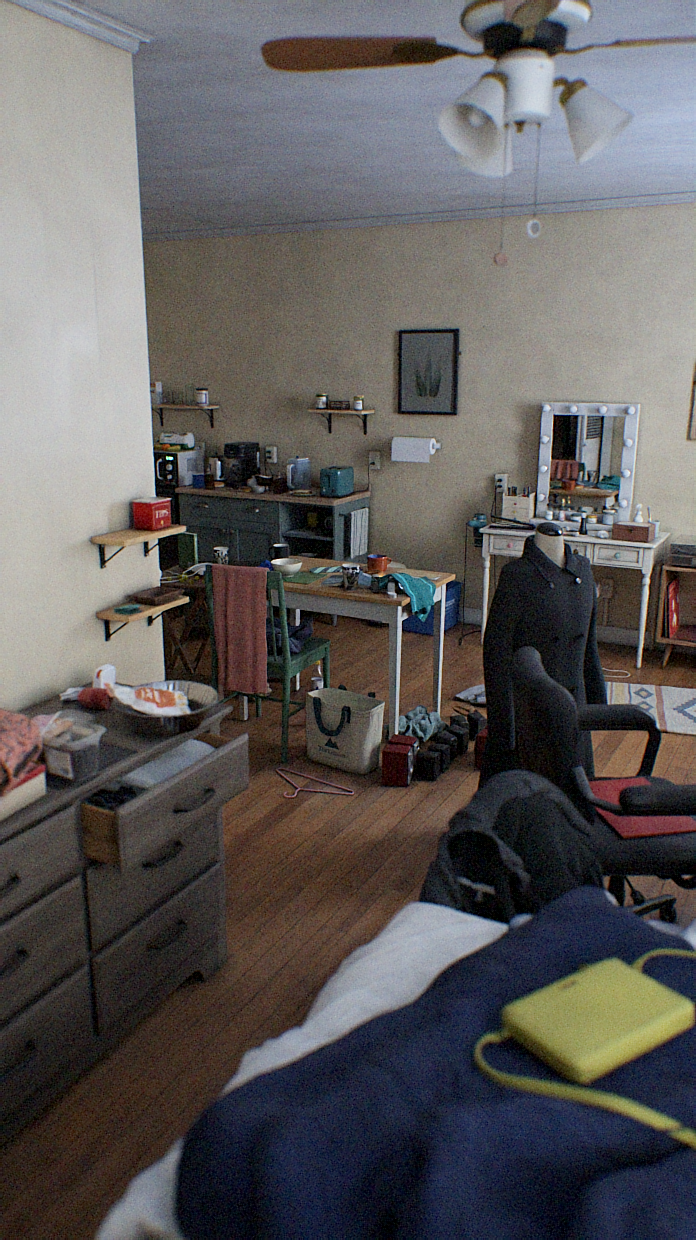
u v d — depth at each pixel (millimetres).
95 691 2613
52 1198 2066
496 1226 1062
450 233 5958
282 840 3580
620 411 5630
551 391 5884
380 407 6461
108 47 2629
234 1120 1211
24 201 2441
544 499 5968
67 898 2177
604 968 1502
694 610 5742
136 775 2398
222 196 5372
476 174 4724
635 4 2472
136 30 2649
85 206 2625
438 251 6021
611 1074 1325
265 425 6933
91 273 2675
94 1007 2336
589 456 5785
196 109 3501
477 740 4183
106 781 2236
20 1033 2100
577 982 1469
